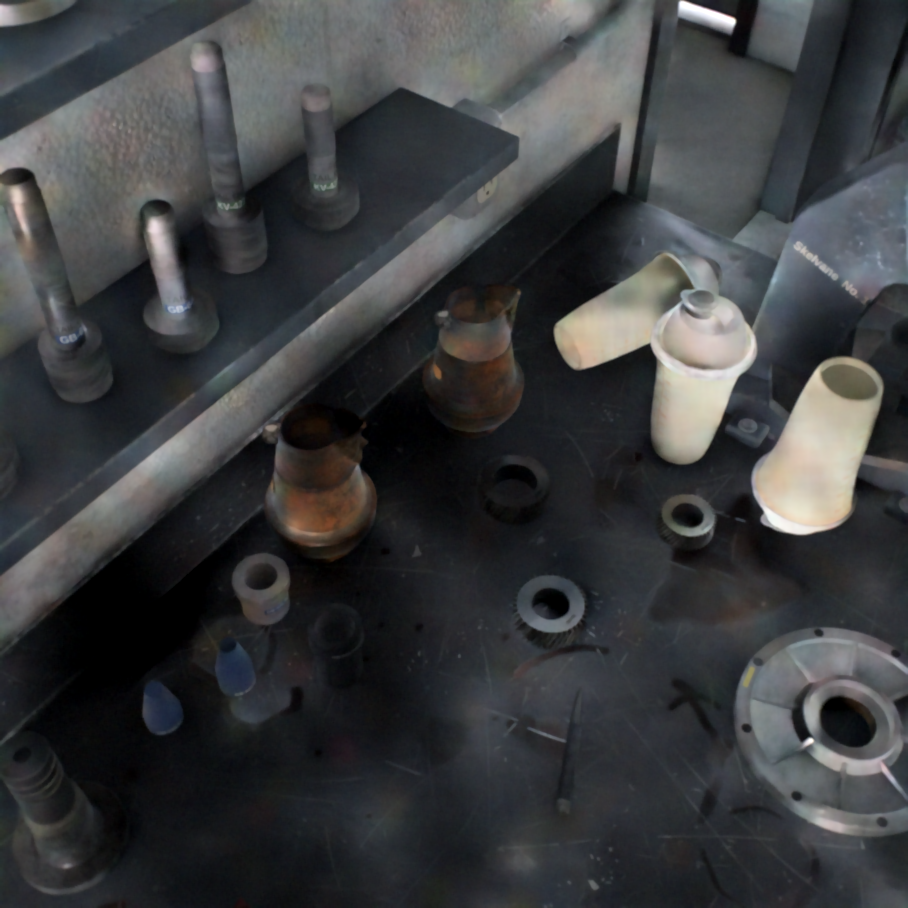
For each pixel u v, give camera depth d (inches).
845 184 40.10
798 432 40.08
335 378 44.83
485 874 35.29
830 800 36.56
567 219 56.07
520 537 43.97
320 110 31.40
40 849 34.84
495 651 40.59
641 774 37.54
